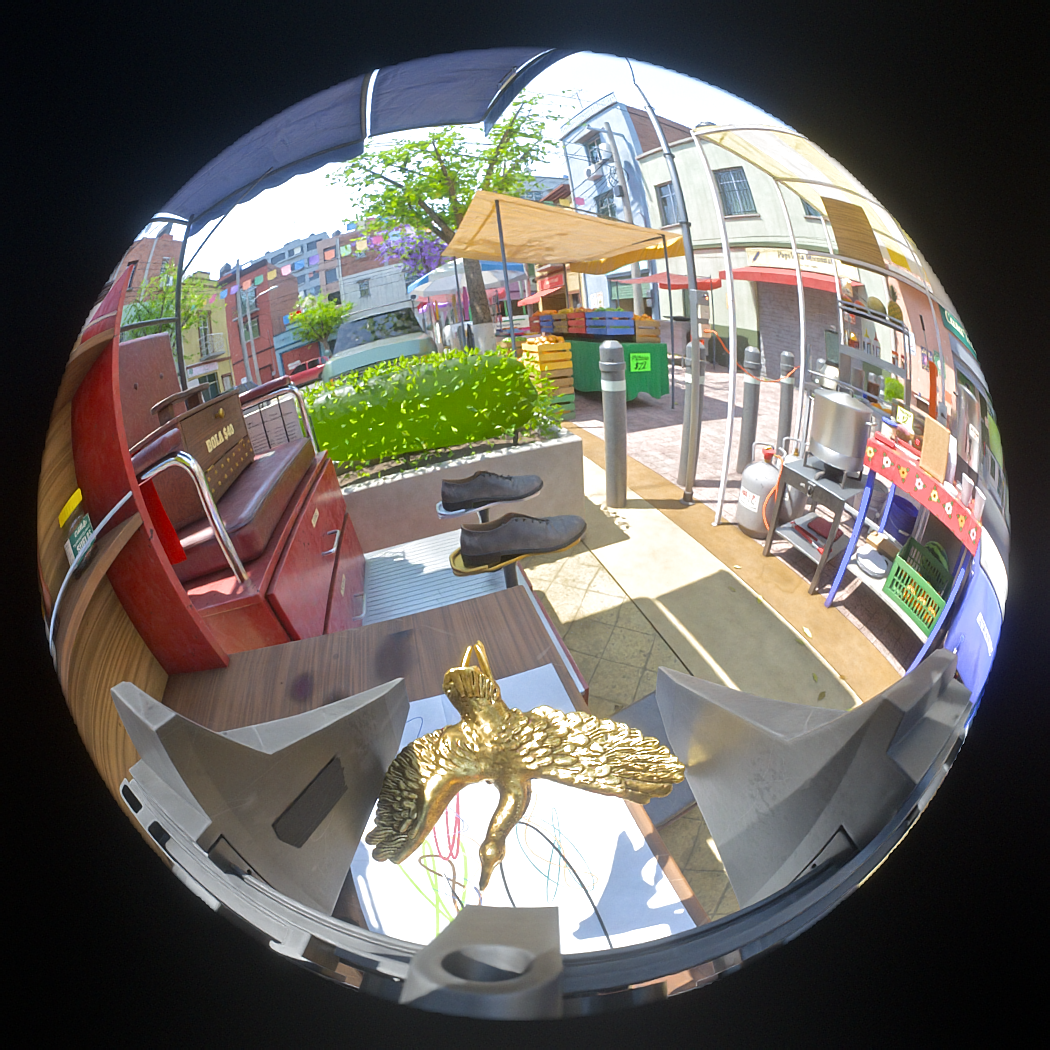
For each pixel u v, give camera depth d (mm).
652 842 174
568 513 1742
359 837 58
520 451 1520
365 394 1323
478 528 812
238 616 464
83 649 108
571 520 842
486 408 1524
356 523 1441
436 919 128
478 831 197
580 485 1687
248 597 447
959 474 484
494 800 220
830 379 1337
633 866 160
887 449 741
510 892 152
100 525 137
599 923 122
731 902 391
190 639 293
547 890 152
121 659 195
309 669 336
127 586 228
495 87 347
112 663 171
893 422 766
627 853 170
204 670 318
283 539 600
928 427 528
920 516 981
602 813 202
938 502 531
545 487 1637
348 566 1000
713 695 68
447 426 1511
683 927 99
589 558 1717
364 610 923
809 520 1500
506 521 826
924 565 799
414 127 554
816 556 1267
